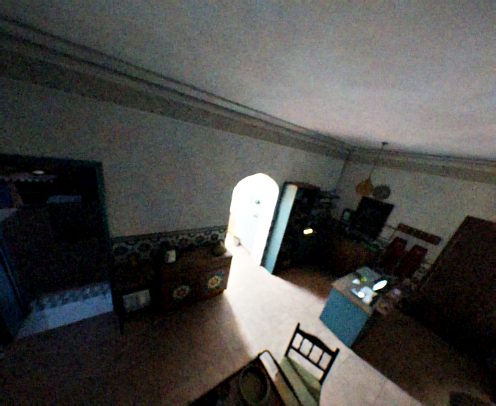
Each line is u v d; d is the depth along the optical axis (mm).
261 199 3770
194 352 2088
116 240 2048
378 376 2213
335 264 4076
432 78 776
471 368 2543
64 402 1543
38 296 2370
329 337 2590
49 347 1882
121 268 2074
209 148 2220
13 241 3233
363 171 3834
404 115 1288
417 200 3123
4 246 1817
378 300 2475
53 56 1299
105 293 2592
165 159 1992
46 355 1816
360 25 569
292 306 3004
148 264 2322
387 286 2719
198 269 2410
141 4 669
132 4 679
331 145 3586
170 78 1492
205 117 2044
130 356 1938
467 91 823
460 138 1584
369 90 1004
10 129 1324
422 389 2165
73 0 723
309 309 3012
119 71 1495
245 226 4371
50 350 1860
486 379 2431
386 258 3512
